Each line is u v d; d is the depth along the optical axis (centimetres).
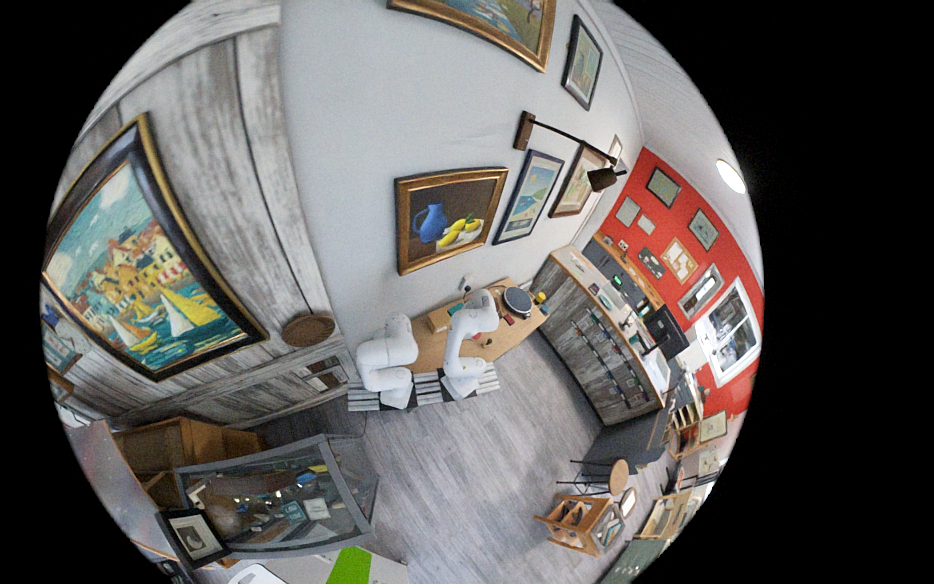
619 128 64.8
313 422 148.3
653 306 169.0
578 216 142.6
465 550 81.6
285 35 12.7
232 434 93.2
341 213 52.5
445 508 109.8
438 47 24.5
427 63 27.8
